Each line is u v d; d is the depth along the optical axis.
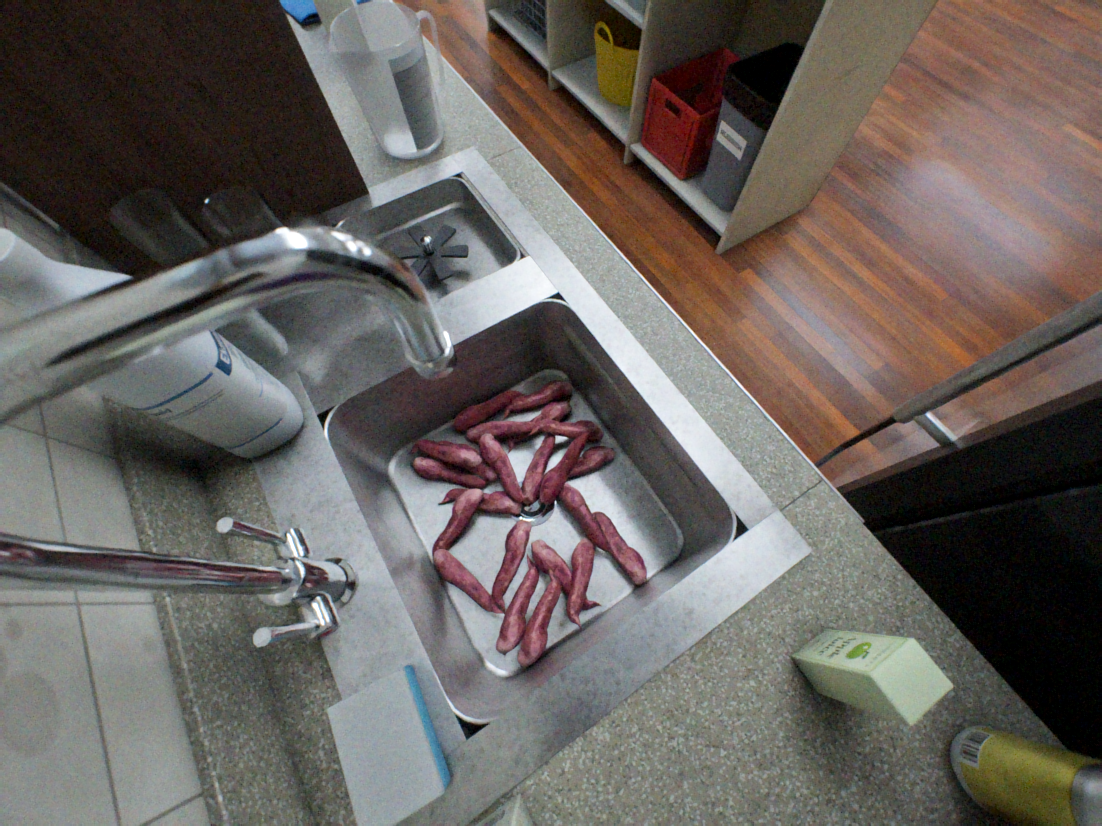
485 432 0.657
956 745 0.379
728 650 0.420
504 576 0.587
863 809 0.373
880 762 0.386
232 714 0.348
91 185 0.479
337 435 0.528
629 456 0.674
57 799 0.230
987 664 0.417
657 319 0.574
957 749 0.377
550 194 0.665
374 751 0.358
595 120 2.138
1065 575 0.400
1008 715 0.401
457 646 0.513
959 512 0.466
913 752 0.389
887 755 0.388
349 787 0.348
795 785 0.379
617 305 0.583
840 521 0.470
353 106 0.745
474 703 0.436
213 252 0.130
